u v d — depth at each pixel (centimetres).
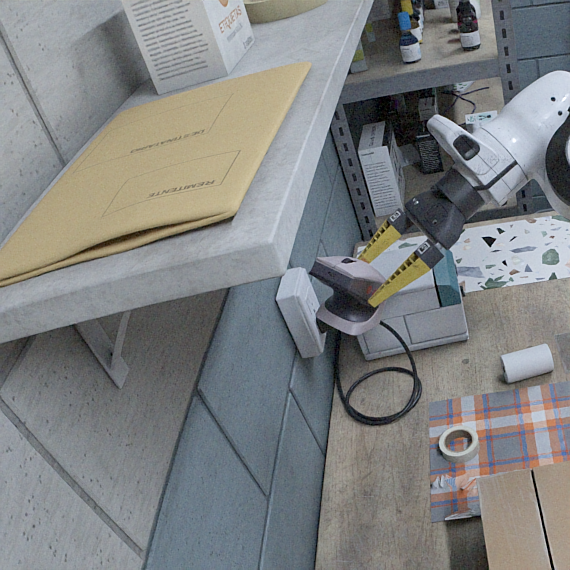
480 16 147.0
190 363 62.1
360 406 108.3
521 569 72.0
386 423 104.6
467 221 153.1
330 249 122.7
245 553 68.7
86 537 42.1
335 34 53.7
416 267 72.7
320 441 101.7
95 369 46.0
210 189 32.0
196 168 34.2
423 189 161.7
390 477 97.8
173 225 30.9
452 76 125.9
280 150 36.6
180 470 57.6
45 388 39.7
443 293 106.9
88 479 43.5
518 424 101.8
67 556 39.6
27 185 38.5
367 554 89.4
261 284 84.5
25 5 36.7
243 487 71.0
